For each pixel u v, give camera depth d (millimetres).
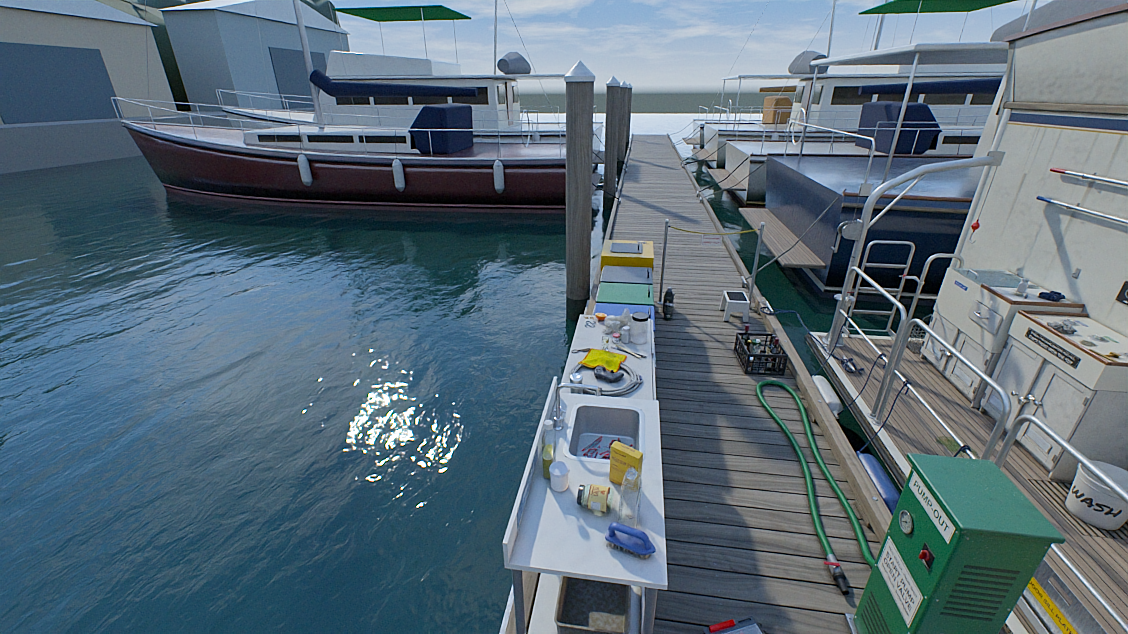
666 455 3196
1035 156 3700
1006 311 3331
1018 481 2967
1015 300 3288
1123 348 2818
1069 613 1984
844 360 4178
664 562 1493
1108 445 2836
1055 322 3064
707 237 5079
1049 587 2082
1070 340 2868
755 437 3356
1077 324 3097
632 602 1983
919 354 4387
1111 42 3084
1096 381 2691
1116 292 3022
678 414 3597
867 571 2420
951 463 1746
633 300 3845
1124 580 2369
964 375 3726
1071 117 3410
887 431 3406
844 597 2298
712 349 4493
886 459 3207
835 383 4046
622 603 1975
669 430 3430
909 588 1769
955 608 1647
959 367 3792
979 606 1627
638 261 4667
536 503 1708
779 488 2926
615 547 1536
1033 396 3122
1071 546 2546
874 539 2592
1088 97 3281
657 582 1432
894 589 1863
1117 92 3077
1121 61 3032
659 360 4322
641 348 2890
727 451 3227
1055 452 2934
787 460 3154
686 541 2589
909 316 4533
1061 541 1455
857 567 2441
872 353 4408
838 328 4496
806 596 2304
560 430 2074
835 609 2246
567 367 2697
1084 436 2835
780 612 2233
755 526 2673
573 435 2098
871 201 4011
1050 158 3564
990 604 1619
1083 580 1881
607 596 2002
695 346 4548
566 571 1467
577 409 2218
